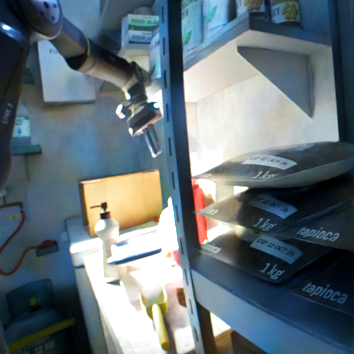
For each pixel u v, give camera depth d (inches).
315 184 14.95
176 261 28.95
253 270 12.14
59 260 63.93
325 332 9.10
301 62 30.45
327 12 29.26
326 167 13.43
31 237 59.66
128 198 50.03
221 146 46.07
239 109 41.58
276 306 10.96
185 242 15.22
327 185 14.78
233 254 13.82
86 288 39.42
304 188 14.39
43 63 58.31
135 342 17.66
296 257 12.30
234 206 14.22
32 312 53.81
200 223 36.33
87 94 66.06
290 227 11.99
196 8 32.36
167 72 14.68
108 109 74.17
